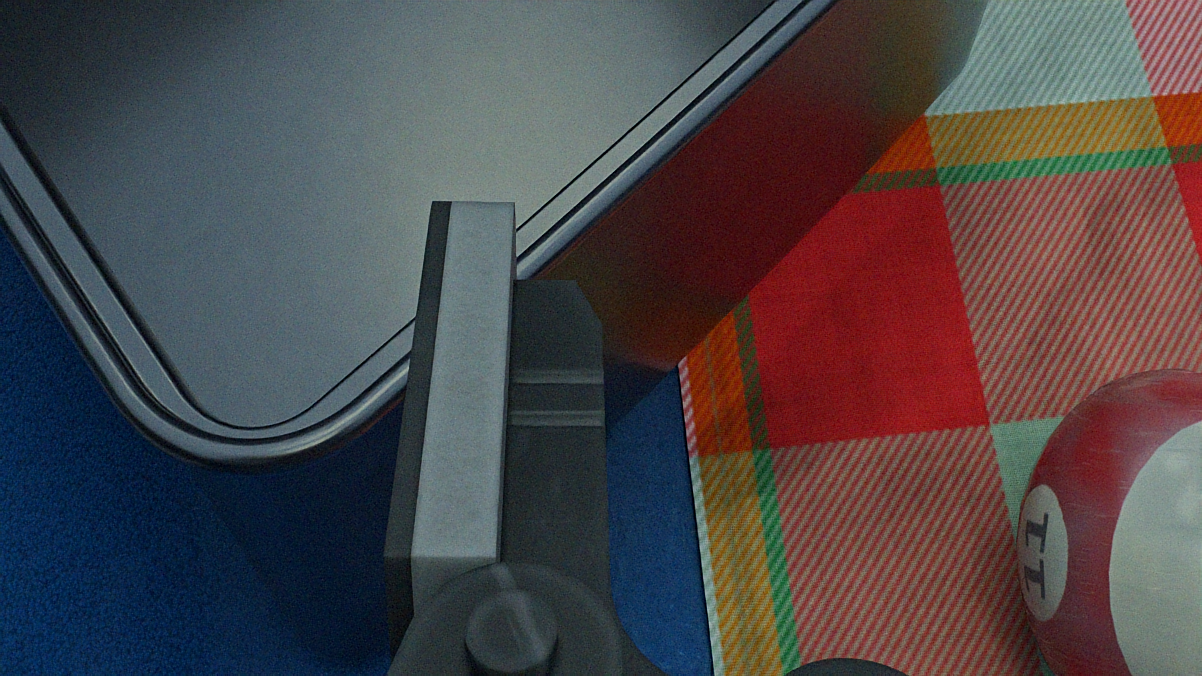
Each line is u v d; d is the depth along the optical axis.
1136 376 0.253
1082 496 0.241
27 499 0.282
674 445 0.293
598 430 0.093
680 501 0.288
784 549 0.284
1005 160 0.324
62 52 0.324
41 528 0.280
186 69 0.323
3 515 0.281
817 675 0.071
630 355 0.268
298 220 0.308
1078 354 0.305
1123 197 0.321
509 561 0.084
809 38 0.240
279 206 0.309
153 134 0.316
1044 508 0.249
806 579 0.282
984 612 0.280
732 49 0.213
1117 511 0.235
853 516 0.287
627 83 0.326
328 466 0.204
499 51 0.328
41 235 0.193
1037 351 0.304
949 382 0.301
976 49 0.336
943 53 0.304
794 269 0.310
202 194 0.310
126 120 0.317
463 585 0.075
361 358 0.295
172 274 0.302
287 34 0.328
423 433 0.086
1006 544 0.286
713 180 0.246
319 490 0.207
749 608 0.279
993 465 0.293
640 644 0.276
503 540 0.085
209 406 0.290
